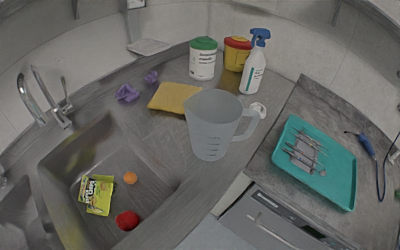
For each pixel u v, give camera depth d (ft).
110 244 1.275
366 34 0.969
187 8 2.162
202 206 1.044
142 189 1.788
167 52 2.382
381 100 1.210
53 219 0.811
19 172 0.959
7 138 0.896
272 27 2.010
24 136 1.095
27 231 0.972
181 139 1.437
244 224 2.154
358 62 1.301
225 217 2.555
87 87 1.634
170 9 1.953
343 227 0.801
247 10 2.083
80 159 1.660
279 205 1.231
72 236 0.910
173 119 1.600
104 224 1.424
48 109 1.337
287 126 1.594
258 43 1.490
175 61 2.503
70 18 1.019
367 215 0.793
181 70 2.290
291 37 1.902
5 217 0.661
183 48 2.600
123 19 1.540
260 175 1.216
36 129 1.230
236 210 2.001
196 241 3.093
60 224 0.879
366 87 1.364
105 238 1.311
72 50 1.265
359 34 1.064
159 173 1.765
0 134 0.786
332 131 1.590
